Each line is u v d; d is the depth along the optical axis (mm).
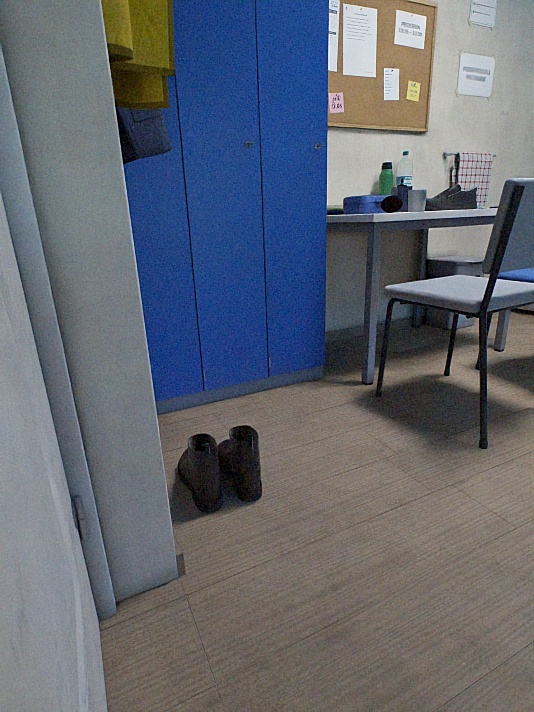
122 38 666
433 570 891
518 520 1022
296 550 959
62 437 679
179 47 1314
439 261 2553
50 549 421
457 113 2473
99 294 670
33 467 413
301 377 1915
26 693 243
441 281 1617
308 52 1495
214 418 1608
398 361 2132
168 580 889
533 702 647
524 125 2737
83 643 528
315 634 766
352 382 1893
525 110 2704
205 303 1589
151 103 799
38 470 440
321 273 1780
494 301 1288
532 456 1280
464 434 1420
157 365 1574
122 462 768
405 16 2142
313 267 1754
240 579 889
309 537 996
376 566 907
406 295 1492
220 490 1124
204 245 1525
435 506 1082
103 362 702
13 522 289
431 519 1037
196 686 689
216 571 911
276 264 1674
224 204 1515
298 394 1790
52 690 311
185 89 1355
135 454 775
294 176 1603
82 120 595
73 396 696
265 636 766
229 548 973
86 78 583
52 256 626
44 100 569
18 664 238
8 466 306
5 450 306
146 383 746
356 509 1083
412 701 655
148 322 1514
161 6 723
